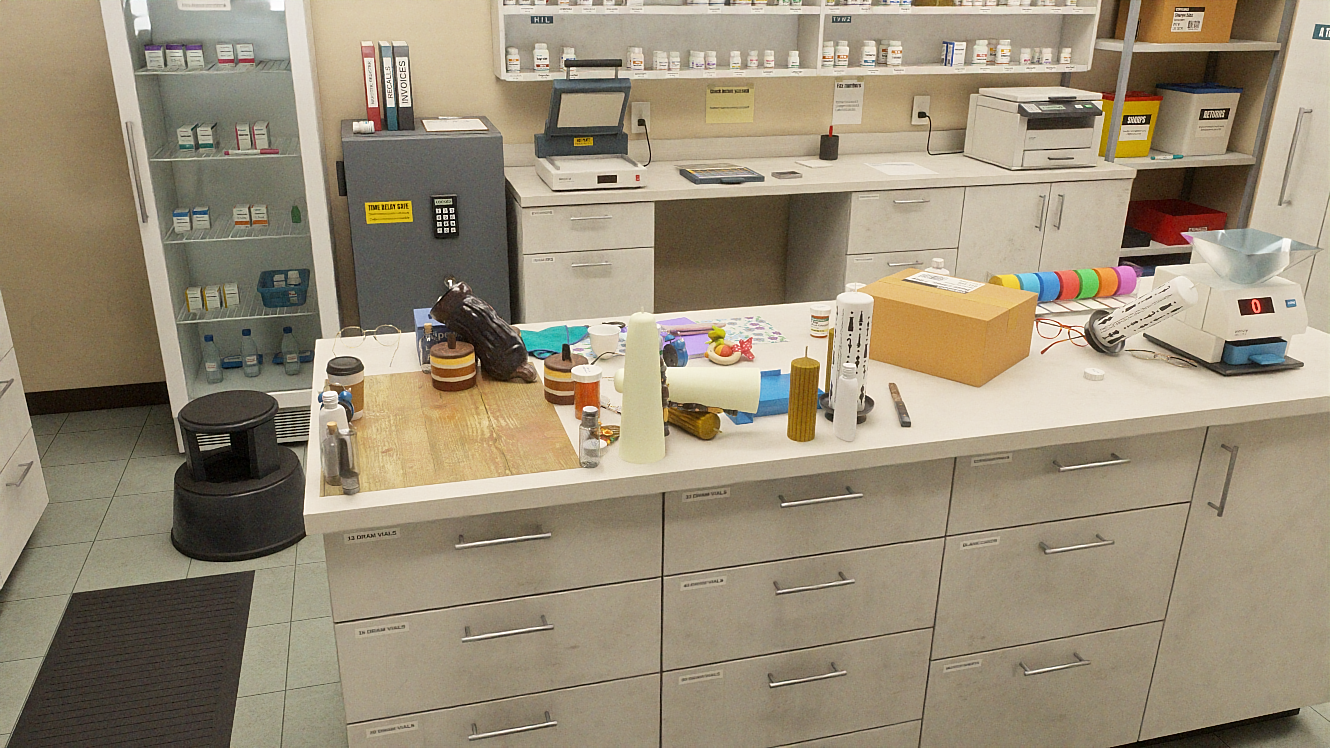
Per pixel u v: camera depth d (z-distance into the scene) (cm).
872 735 209.6
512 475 170.3
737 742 200.6
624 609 182.5
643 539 178.4
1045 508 200.4
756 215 470.6
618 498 174.2
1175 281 210.1
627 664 187.0
